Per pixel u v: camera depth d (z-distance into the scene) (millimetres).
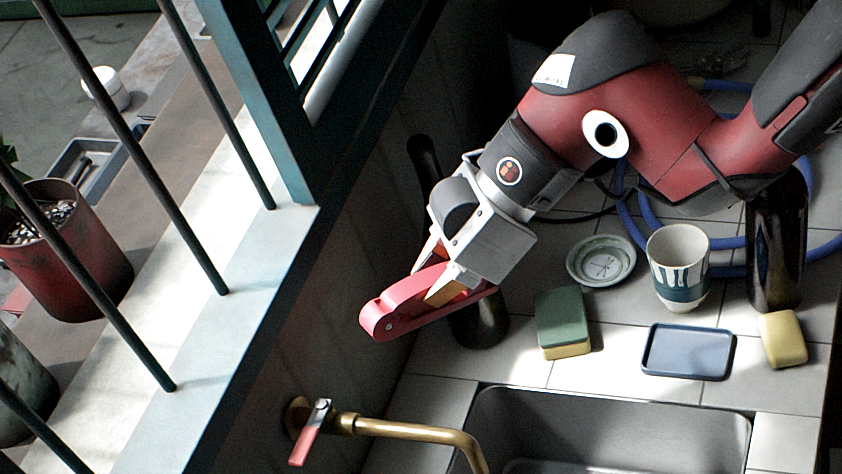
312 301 1122
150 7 3357
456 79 1421
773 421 1244
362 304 1233
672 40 1677
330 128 1115
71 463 872
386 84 1223
